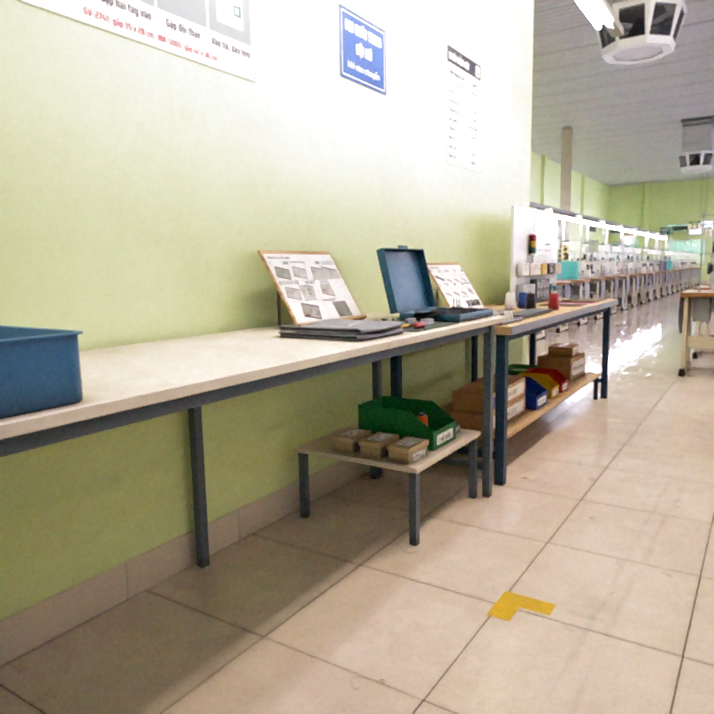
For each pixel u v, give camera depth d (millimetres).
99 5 1775
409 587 2018
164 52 1974
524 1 4636
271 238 2451
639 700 1479
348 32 2792
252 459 2437
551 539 2352
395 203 3237
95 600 1879
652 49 7196
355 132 2892
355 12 2833
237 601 1951
